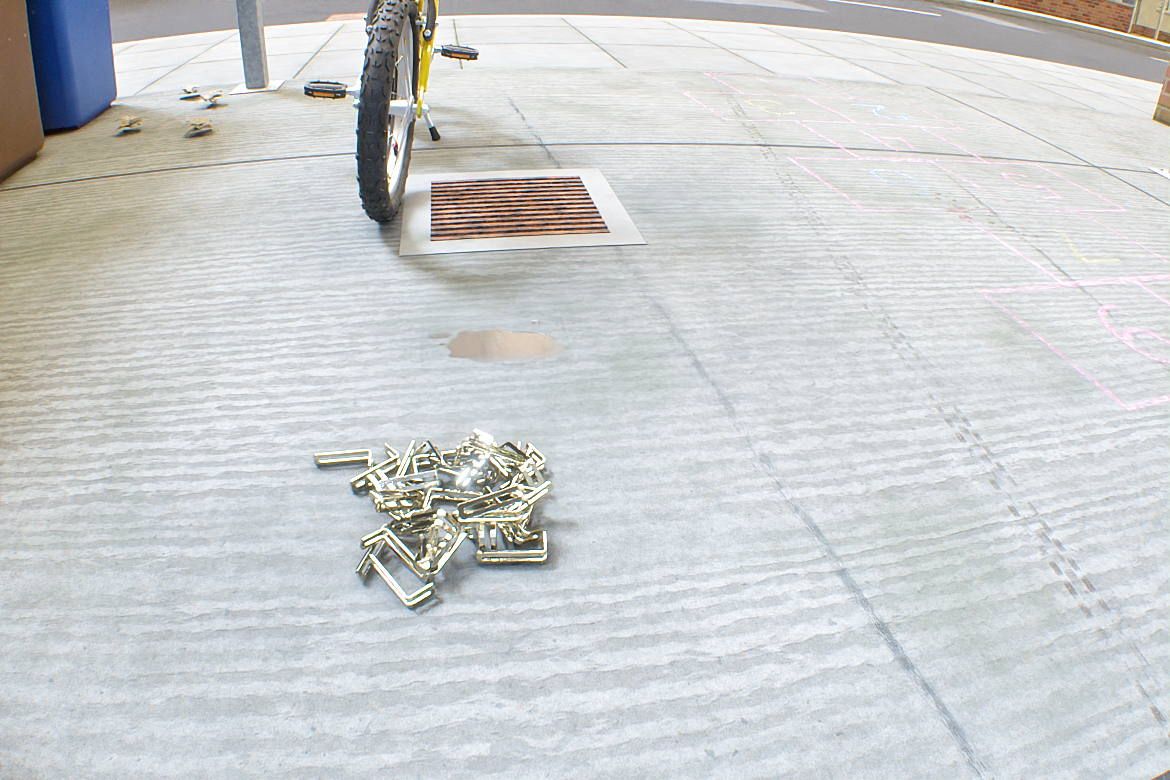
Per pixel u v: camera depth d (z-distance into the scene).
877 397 0.857
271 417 0.769
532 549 0.635
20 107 1.482
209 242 1.155
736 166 1.596
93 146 1.683
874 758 0.469
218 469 0.692
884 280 1.139
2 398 0.761
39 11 1.595
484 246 1.159
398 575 0.600
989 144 2.043
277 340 0.902
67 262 1.084
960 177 1.691
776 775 0.460
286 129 1.759
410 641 0.544
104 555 0.581
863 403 0.845
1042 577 0.614
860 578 0.617
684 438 0.777
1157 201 1.754
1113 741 0.464
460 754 0.466
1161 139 2.637
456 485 0.661
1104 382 0.913
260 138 1.691
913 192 1.545
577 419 0.796
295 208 1.288
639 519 0.673
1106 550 0.642
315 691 0.497
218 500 0.656
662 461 0.744
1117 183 1.857
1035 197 1.622
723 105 2.120
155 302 0.975
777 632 0.567
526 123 1.821
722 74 2.573
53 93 1.737
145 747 0.437
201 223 1.226
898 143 1.915
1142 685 0.505
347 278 1.054
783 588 0.607
